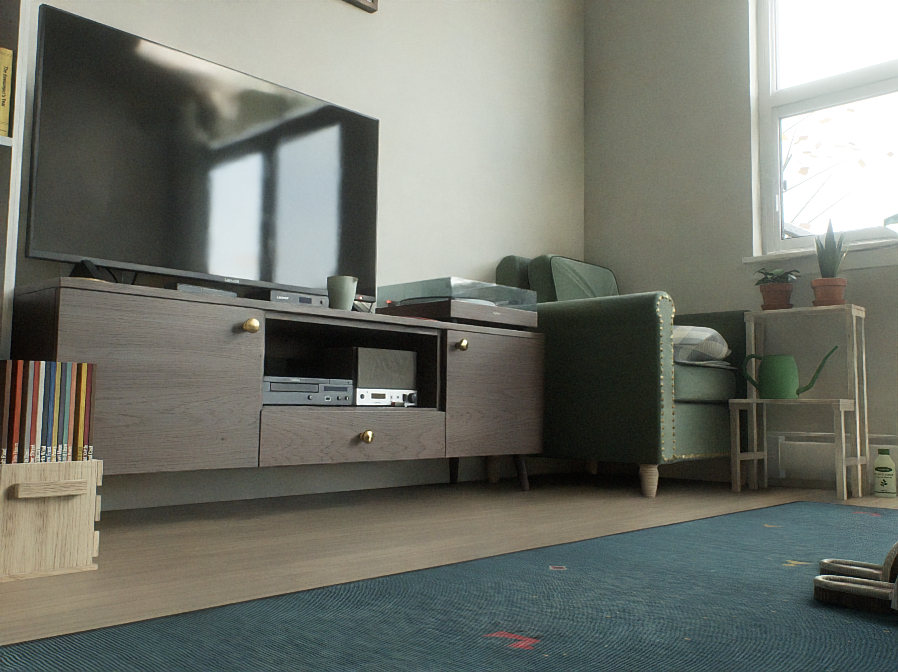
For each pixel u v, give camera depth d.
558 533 1.726
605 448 2.552
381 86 2.755
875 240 2.816
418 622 0.969
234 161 2.100
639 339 2.496
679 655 0.856
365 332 2.249
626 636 0.924
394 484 2.685
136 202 1.907
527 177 3.301
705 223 3.174
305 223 2.250
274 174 2.185
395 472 2.691
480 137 3.106
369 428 2.092
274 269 2.169
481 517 1.963
